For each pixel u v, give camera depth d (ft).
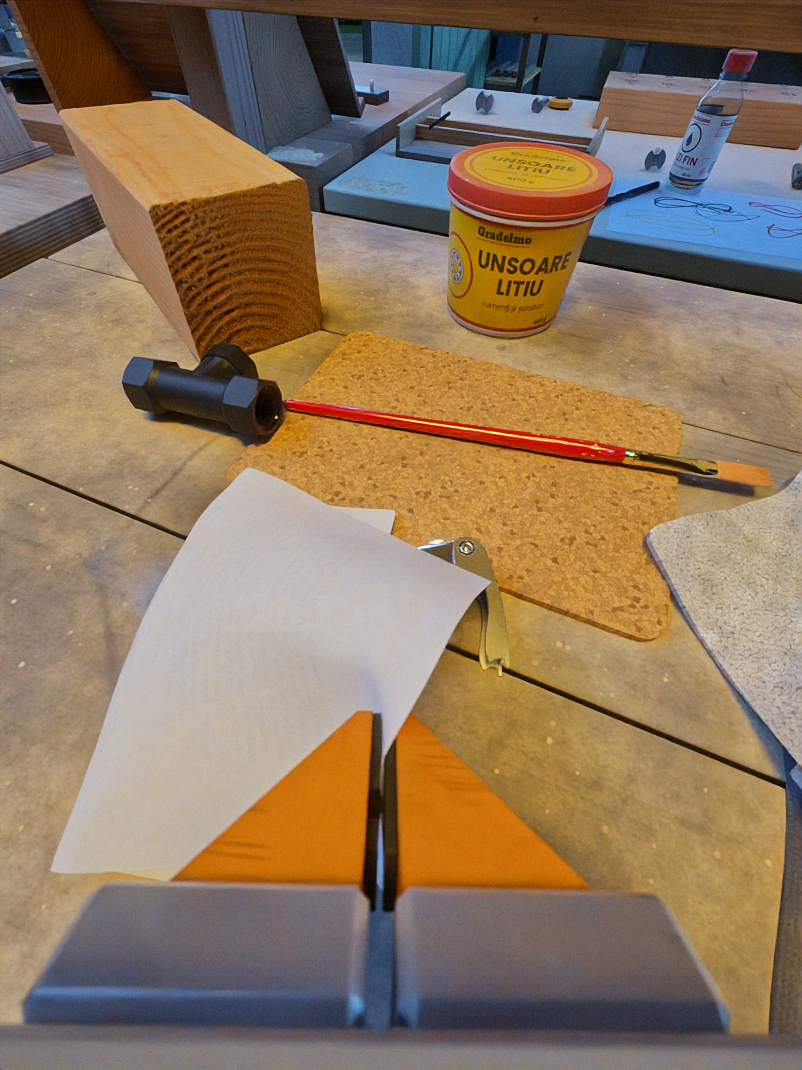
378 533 0.585
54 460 0.774
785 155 2.109
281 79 1.787
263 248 0.829
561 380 0.893
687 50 6.207
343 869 0.178
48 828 0.465
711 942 0.418
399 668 0.304
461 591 0.412
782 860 0.454
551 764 0.504
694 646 0.586
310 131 2.045
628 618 0.592
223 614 0.424
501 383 0.886
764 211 1.701
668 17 0.812
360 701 0.346
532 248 0.839
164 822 0.405
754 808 0.481
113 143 0.873
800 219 1.658
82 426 0.825
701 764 0.505
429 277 1.175
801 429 0.837
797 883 0.441
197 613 0.445
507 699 0.545
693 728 0.527
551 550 0.654
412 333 1.018
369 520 0.665
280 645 0.384
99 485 0.741
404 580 0.392
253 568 0.456
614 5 0.826
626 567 0.638
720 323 1.053
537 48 13.229
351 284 1.149
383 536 0.579
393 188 1.795
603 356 0.971
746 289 1.519
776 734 0.490
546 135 2.040
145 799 0.409
